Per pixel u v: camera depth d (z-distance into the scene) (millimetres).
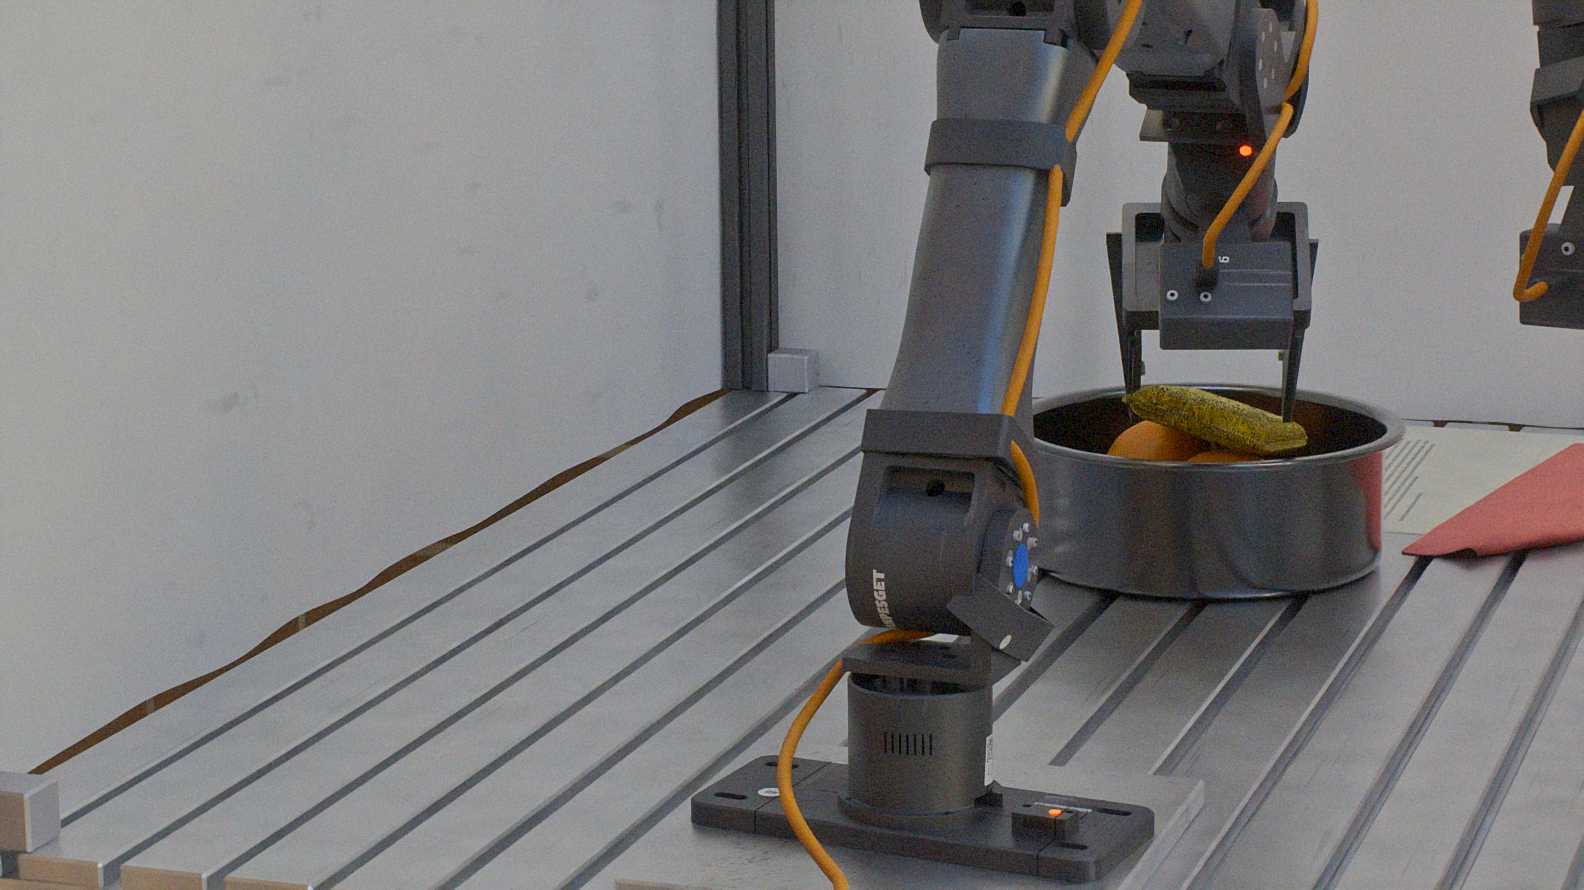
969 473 1467
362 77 1926
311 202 1878
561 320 2217
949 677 1461
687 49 2398
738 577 1968
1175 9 1672
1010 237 1493
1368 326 2358
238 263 1799
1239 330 1779
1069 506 1927
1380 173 2335
